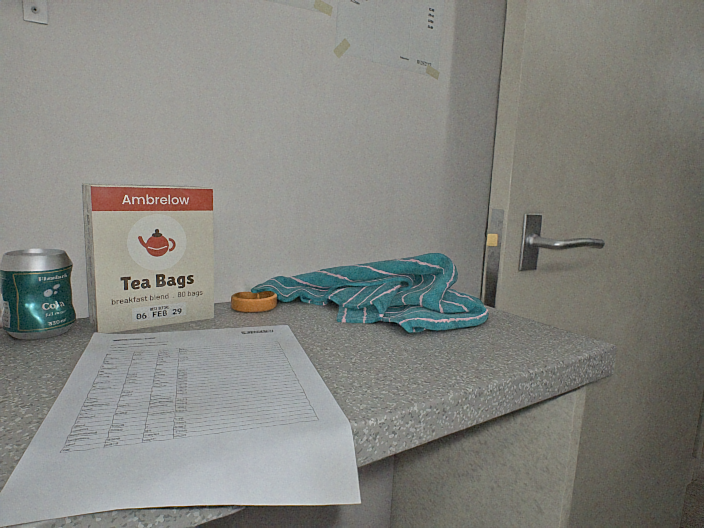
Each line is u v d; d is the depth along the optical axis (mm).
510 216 754
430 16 794
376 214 800
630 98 873
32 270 478
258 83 652
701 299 1167
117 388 389
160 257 543
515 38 719
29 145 522
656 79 907
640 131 908
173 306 561
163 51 580
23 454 295
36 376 407
